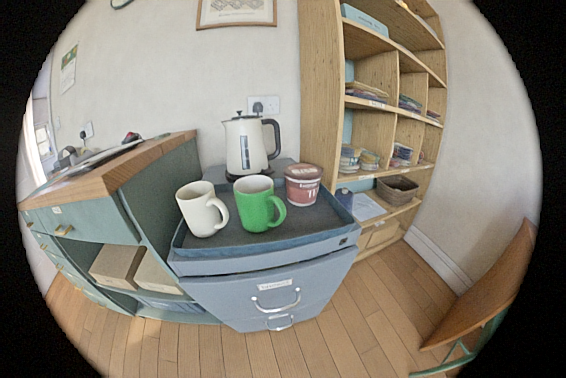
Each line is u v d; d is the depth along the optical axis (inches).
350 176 20.39
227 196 16.67
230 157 18.97
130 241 7.23
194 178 22.22
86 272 8.15
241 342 18.14
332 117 17.01
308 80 20.88
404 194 29.51
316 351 16.20
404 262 31.31
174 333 16.44
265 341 18.74
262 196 10.09
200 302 10.48
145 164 9.09
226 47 18.87
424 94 18.47
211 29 16.33
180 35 15.12
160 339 13.81
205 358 13.40
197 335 17.71
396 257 33.74
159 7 9.85
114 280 10.25
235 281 9.60
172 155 14.88
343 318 21.99
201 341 16.68
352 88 16.92
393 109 17.05
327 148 19.52
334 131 17.20
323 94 17.78
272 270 10.62
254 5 15.22
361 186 38.56
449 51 12.09
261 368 13.27
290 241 9.82
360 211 31.10
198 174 24.52
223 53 19.29
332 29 11.53
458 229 20.06
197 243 10.19
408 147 24.65
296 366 13.63
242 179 12.06
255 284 10.28
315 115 21.18
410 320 16.12
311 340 18.55
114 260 12.51
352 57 21.41
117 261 12.60
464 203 18.93
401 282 26.07
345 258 11.82
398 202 30.87
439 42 11.79
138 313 15.33
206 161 27.22
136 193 8.04
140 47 13.15
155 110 20.18
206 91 21.72
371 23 11.26
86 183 4.10
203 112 23.22
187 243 10.06
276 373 12.37
